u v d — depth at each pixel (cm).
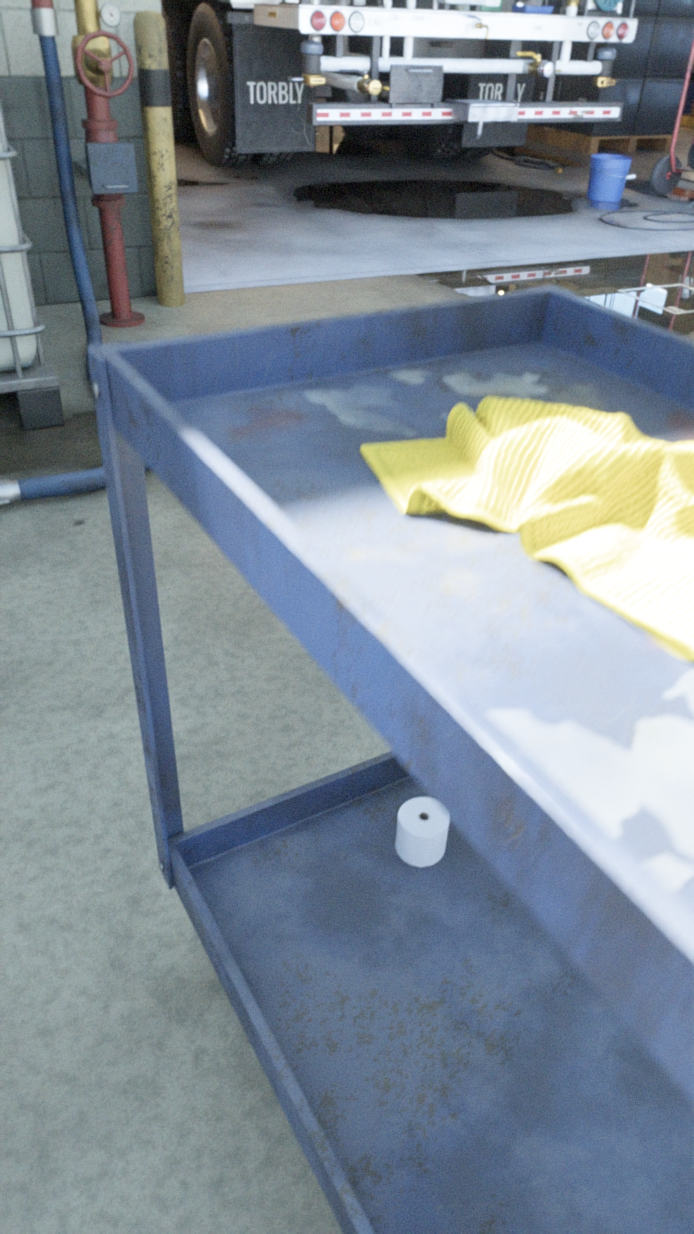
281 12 504.6
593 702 44.8
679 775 40.7
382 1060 90.2
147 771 98.6
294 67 595.9
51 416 254.5
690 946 27.1
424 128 721.2
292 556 46.5
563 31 552.3
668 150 833.1
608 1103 87.4
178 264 352.5
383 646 39.9
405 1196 79.9
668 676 46.8
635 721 43.7
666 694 45.6
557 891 32.7
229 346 75.5
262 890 106.9
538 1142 84.2
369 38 567.7
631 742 42.4
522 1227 78.2
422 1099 87.1
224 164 663.4
